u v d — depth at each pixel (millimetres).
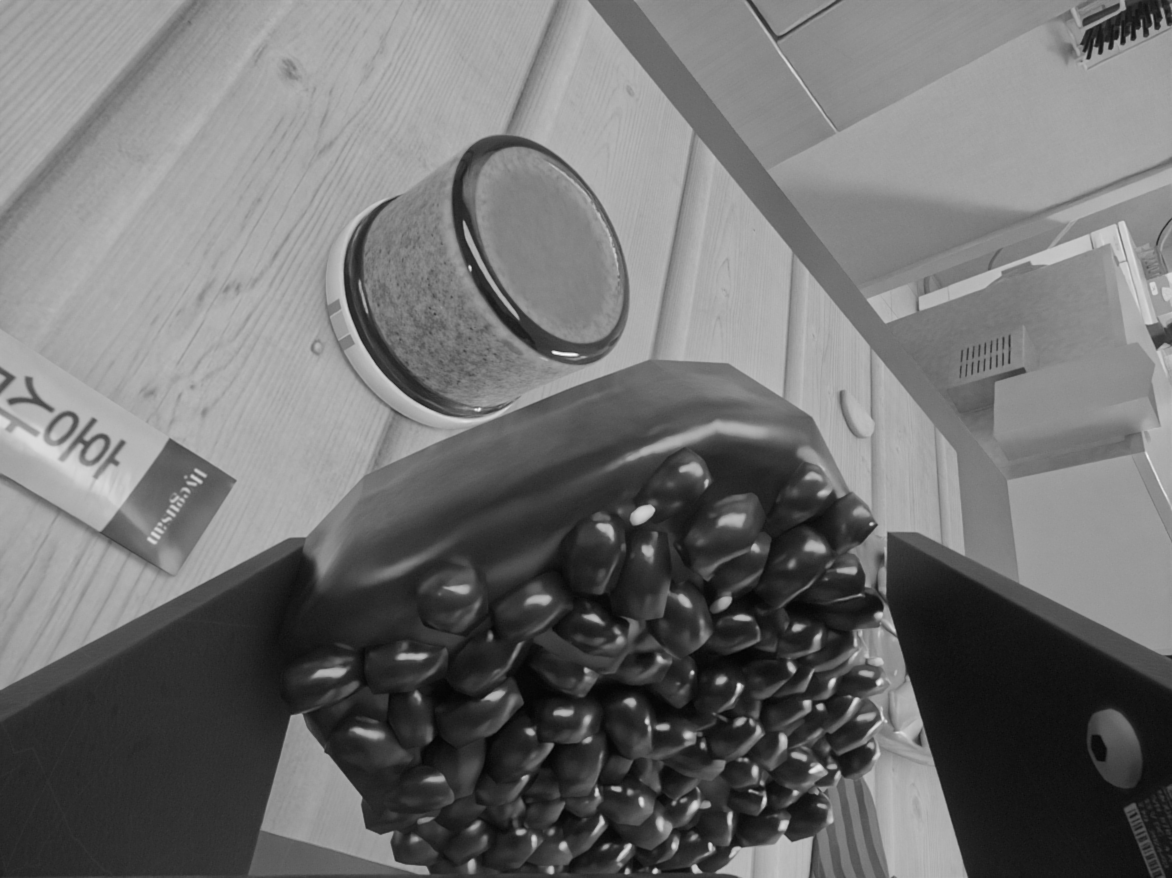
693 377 109
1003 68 1353
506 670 101
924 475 633
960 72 1371
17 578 181
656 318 406
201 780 85
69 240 208
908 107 1439
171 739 79
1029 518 1251
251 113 260
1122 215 3641
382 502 102
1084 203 1524
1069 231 3759
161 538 201
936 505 635
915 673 109
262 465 231
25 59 212
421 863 120
